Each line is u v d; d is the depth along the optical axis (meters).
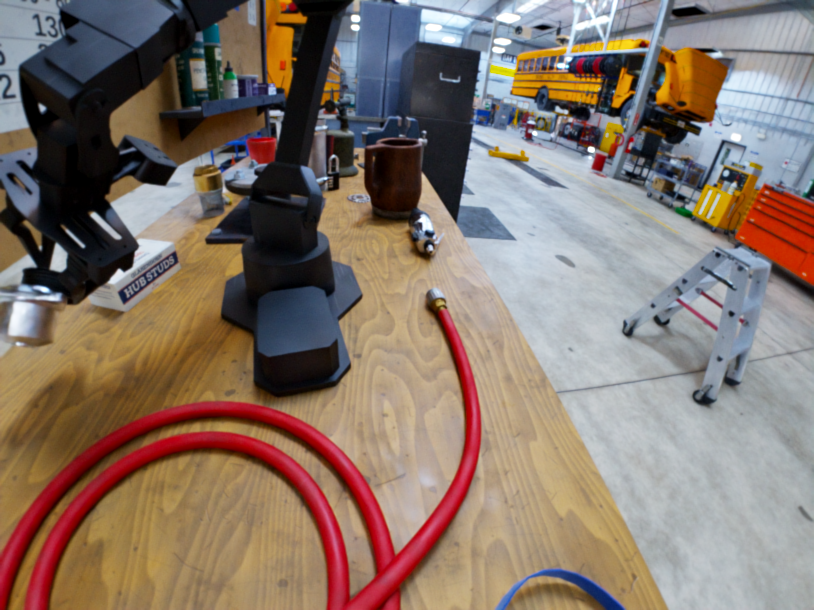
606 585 0.197
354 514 0.233
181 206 0.715
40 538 0.156
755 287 1.448
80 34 0.131
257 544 0.201
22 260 1.802
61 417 0.240
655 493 1.065
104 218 0.214
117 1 0.145
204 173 0.613
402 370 0.372
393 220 0.751
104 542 0.171
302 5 0.326
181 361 0.332
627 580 0.199
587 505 0.254
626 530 0.234
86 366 0.296
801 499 0.992
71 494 0.190
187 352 0.344
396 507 0.243
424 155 2.380
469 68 2.054
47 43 0.270
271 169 0.375
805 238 3.121
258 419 0.282
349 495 0.246
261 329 0.320
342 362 0.358
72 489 0.193
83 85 0.133
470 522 0.238
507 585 0.198
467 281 0.557
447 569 0.206
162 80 0.553
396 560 0.187
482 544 0.223
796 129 7.078
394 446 0.290
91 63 0.135
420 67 2.010
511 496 0.259
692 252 3.666
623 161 7.454
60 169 0.162
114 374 0.297
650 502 1.034
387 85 3.068
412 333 0.428
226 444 0.252
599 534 0.231
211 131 0.824
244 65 0.994
